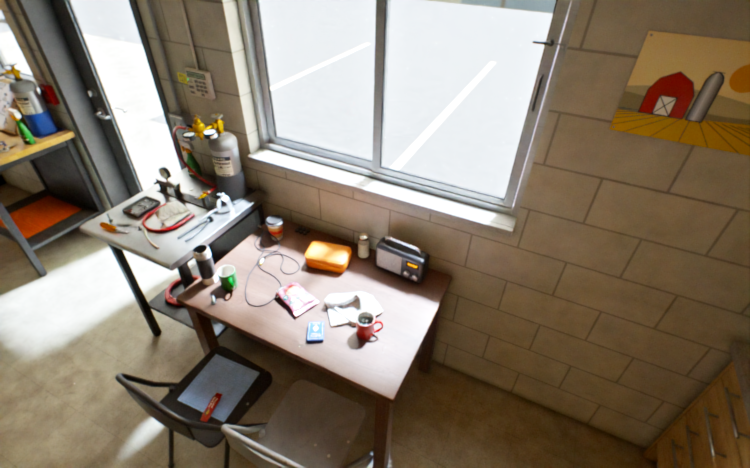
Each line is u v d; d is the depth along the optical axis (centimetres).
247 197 219.8
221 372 184.5
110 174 305.8
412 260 184.1
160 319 263.8
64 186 320.8
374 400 223.7
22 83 253.5
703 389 172.4
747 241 133.7
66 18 244.2
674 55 115.4
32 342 247.1
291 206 224.6
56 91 264.5
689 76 116.5
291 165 206.4
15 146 258.6
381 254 191.9
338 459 156.4
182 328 258.7
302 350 160.9
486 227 172.1
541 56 139.1
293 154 214.0
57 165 306.3
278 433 163.6
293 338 165.3
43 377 229.0
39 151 266.3
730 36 108.3
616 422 205.8
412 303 182.2
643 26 115.1
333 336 166.7
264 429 163.1
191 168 223.8
